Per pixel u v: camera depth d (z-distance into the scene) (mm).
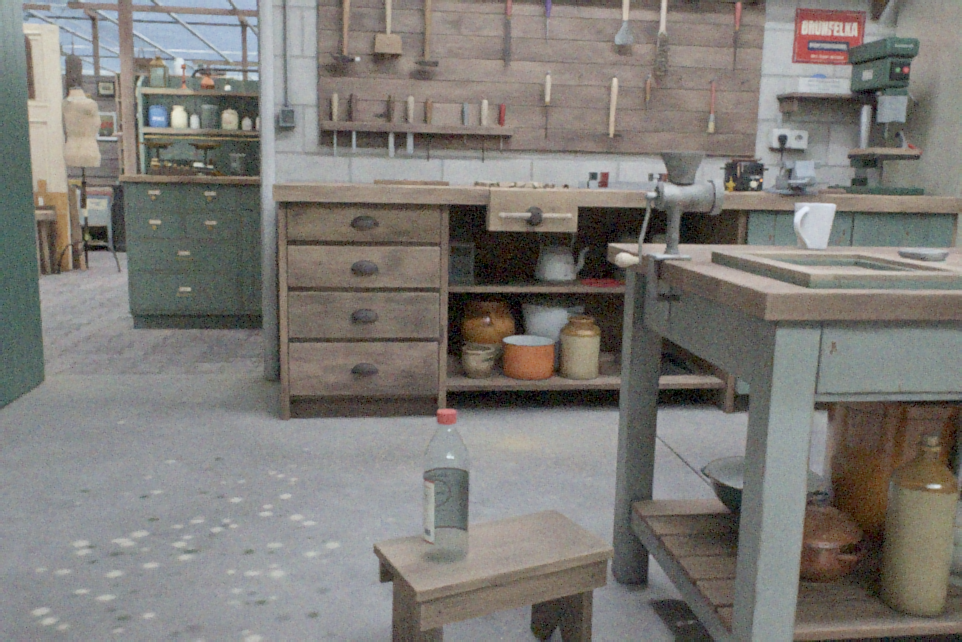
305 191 3048
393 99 3652
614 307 3948
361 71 3654
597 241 3885
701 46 3821
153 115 5136
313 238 3118
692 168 1564
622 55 3783
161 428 3091
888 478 1712
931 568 1430
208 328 5036
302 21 3613
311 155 3707
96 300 5996
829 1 3884
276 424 3171
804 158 3992
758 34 3845
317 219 3108
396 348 3225
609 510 2425
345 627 1772
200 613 1815
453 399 3578
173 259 4913
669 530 1783
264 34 3588
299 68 3641
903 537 1444
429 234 3169
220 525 2264
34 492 2462
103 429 3064
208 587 1928
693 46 3817
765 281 1293
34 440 2925
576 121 3806
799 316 1187
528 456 2875
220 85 5268
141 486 2527
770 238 3332
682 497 2537
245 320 5062
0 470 2632
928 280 1240
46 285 6669
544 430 3172
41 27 7280
